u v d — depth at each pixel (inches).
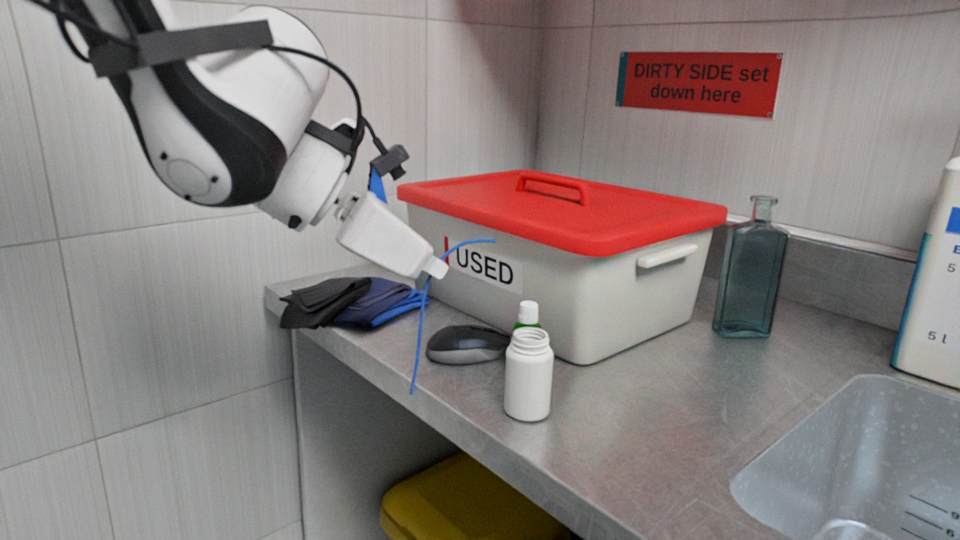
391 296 35.33
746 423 24.92
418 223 36.35
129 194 33.39
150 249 34.79
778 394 27.21
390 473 49.31
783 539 18.71
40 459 33.82
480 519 44.38
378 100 41.79
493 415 24.95
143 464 37.63
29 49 29.06
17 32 28.70
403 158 24.03
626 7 43.84
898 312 33.89
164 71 15.52
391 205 44.62
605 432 24.03
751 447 23.26
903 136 32.69
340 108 40.12
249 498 43.15
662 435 23.96
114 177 32.71
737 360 30.29
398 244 21.41
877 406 29.41
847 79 34.17
